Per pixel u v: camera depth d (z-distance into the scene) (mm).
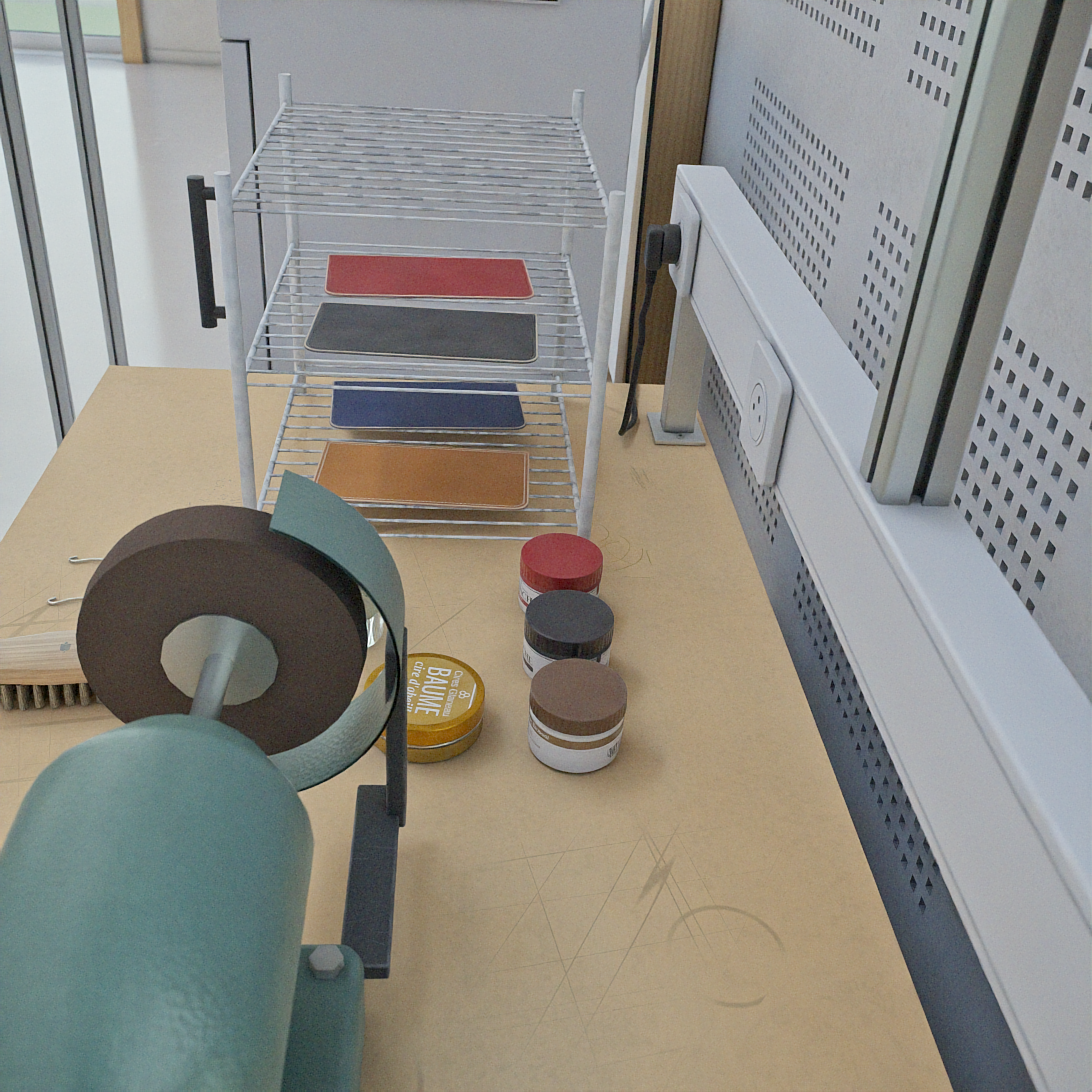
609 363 3144
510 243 1505
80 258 4124
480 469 1116
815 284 1374
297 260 1227
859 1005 684
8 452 2948
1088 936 406
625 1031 659
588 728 804
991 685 501
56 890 429
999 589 564
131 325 3663
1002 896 469
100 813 460
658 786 825
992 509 914
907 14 1111
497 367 987
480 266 1183
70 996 397
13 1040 392
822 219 1353
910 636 567
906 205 1102
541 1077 632
